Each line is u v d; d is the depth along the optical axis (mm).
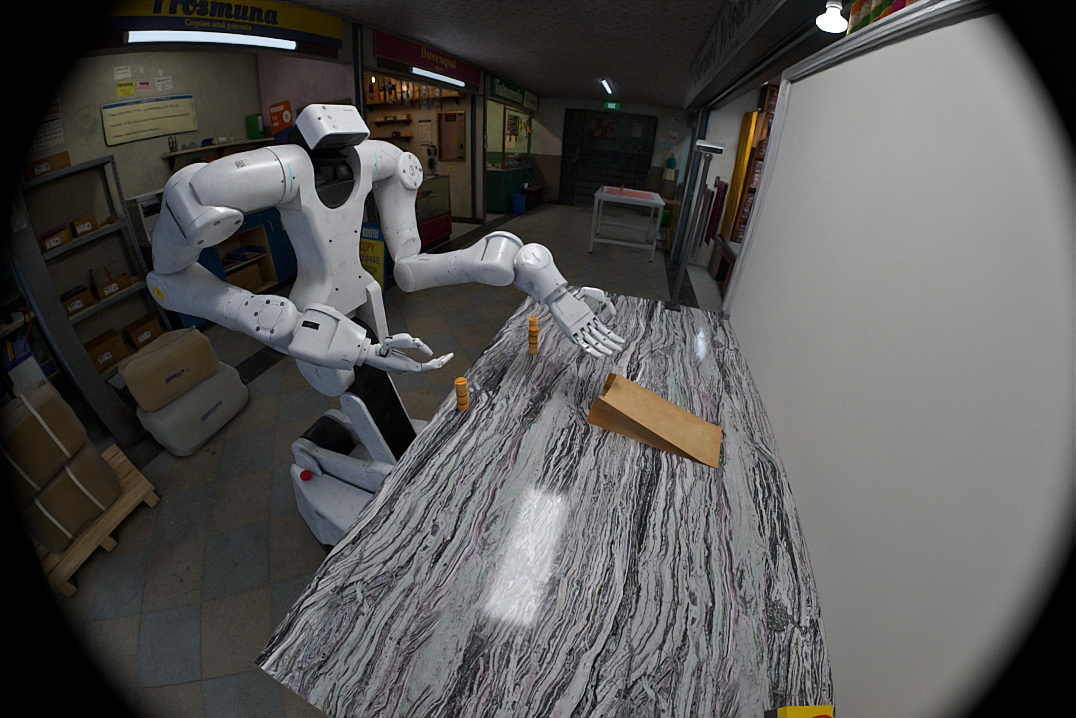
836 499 439
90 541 715
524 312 1135
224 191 366
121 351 1695
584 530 510
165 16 824
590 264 4126
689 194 4027
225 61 2023
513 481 582
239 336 2287
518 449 645
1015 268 193
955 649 155
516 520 518
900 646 221
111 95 1219
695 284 3842
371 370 826
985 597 152
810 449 549
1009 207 194
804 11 799
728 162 3697
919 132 326
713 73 1919
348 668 304
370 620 361
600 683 324
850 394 469
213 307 475
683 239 4350
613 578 444
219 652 685
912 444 317
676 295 1218
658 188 7106
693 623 386
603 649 360
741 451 664
